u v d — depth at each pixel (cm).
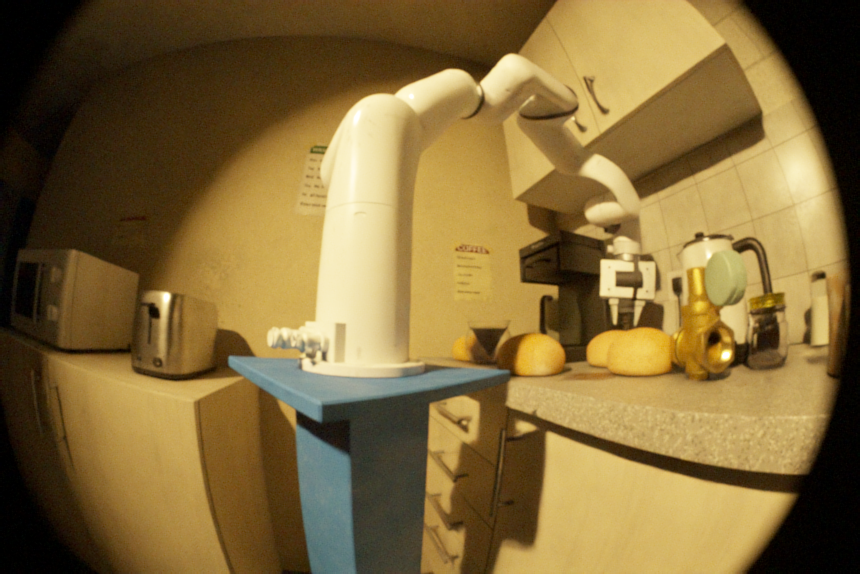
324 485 22.6
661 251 64.4
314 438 24.4
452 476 55.7
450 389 21.0
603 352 46.5
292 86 97.8
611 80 48.2
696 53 21.9
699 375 22.0
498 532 40.4
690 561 7.7
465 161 110.1
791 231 20.5
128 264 72.5
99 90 68.9
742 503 6.3
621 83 45.3
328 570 21.1
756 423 7.3
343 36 108.2
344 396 15.2
